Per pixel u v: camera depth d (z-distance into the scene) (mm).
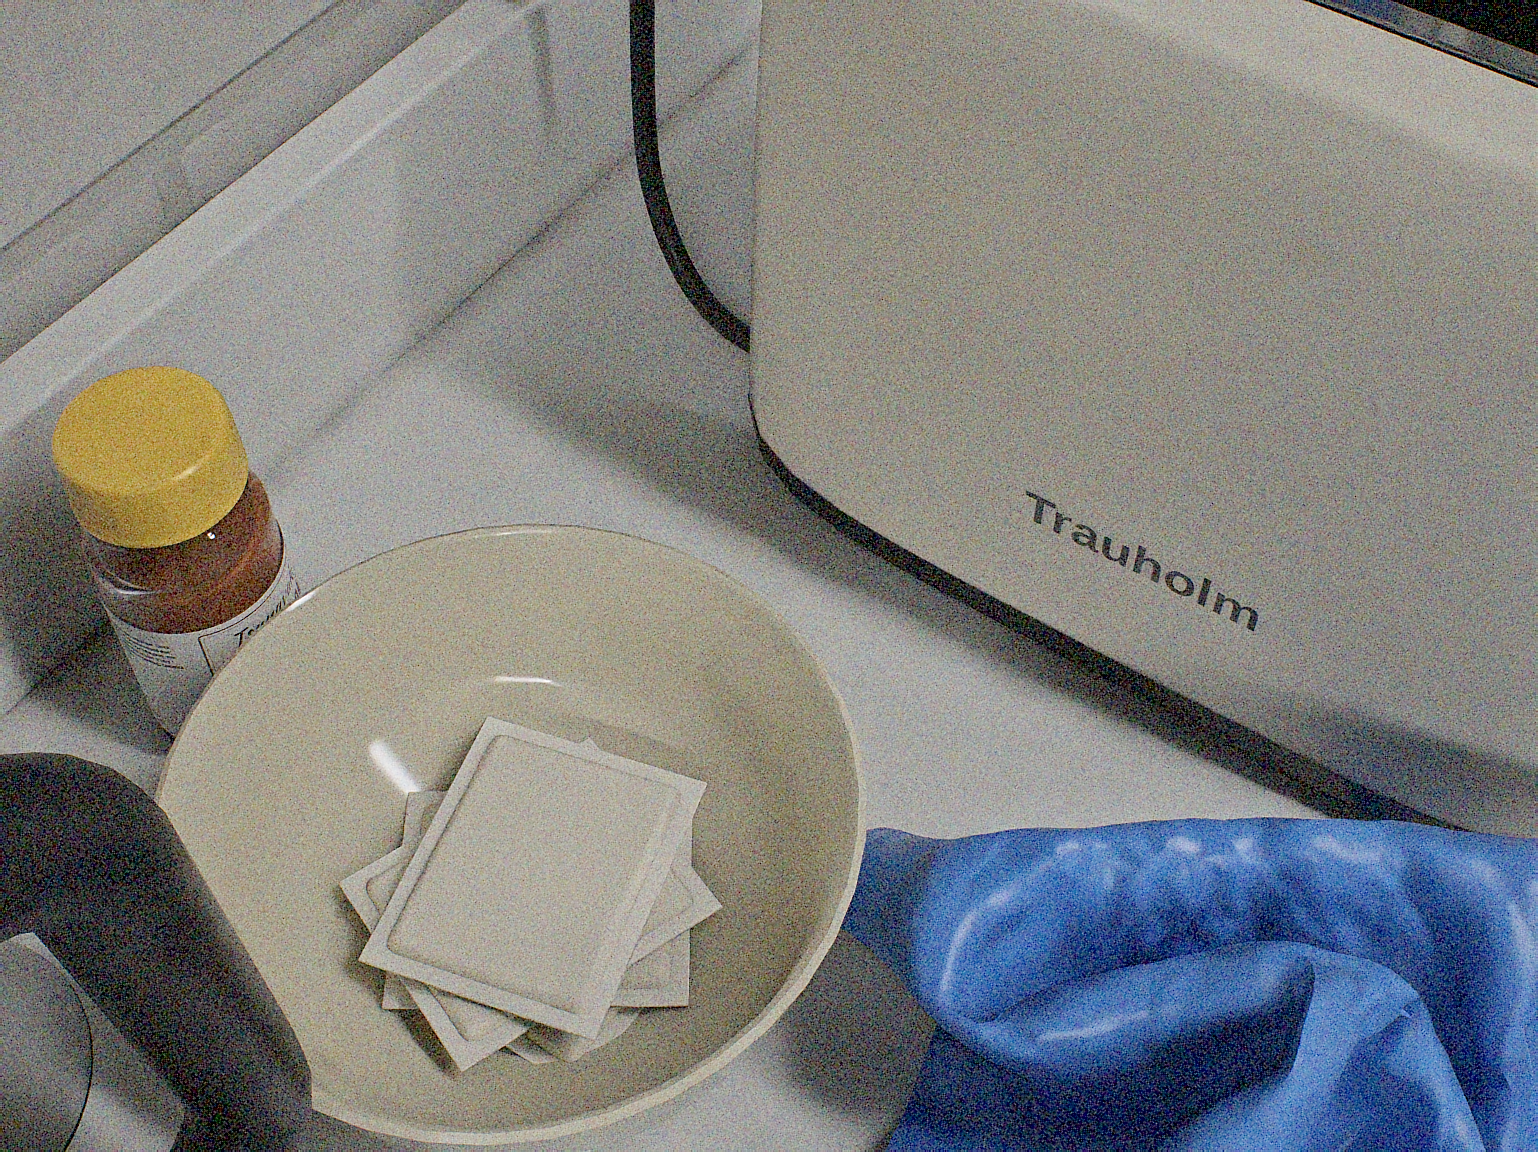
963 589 499
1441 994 388
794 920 425
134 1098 429
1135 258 389
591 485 539
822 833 422
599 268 593
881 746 485
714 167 621
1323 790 468
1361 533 402
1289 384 387
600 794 443
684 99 638
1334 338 373
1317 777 465
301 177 498
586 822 439
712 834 453
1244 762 482
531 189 585
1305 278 368
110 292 472
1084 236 393
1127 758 483
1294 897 388
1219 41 354
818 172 434
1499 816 442
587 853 434
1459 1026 384
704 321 578
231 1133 332
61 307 470
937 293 431
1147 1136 395
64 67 437
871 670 499
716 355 569
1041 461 447
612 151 615
